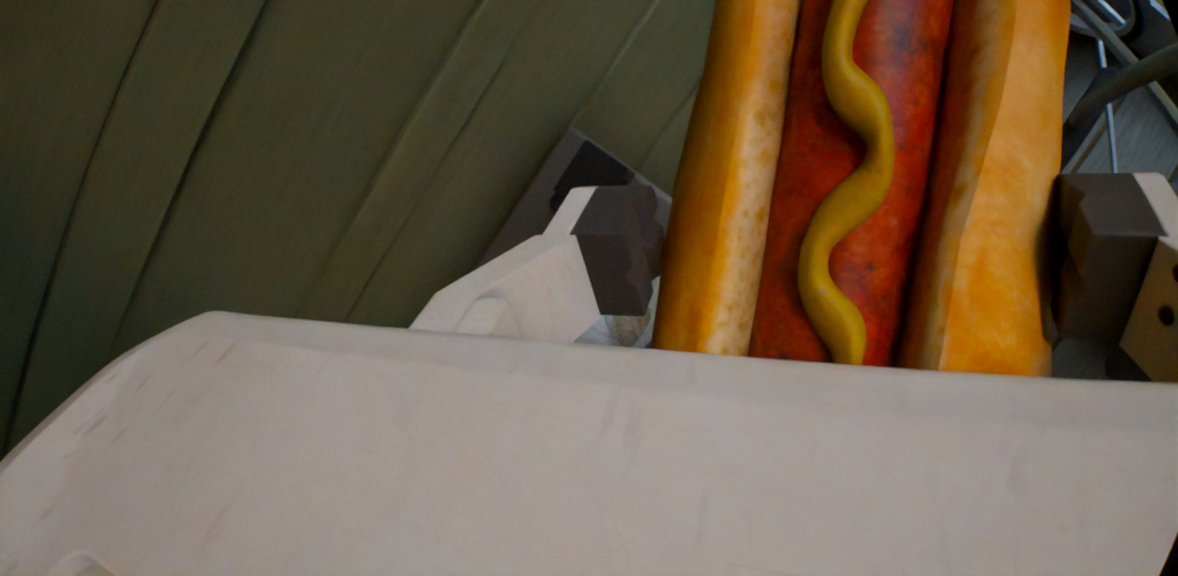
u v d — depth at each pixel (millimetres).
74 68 152
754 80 84
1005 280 70
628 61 346
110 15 150
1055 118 70
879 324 80
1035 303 72
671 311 96
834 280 79
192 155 197
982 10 69
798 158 83
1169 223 57
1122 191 64
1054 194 73
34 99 148
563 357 58
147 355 80
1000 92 67
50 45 143
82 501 60
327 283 284
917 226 80
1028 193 68
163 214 199
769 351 86
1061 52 68
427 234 321
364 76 229
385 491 50
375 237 288
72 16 143
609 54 334
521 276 87
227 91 192
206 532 52
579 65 321
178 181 196
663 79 395
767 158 86
